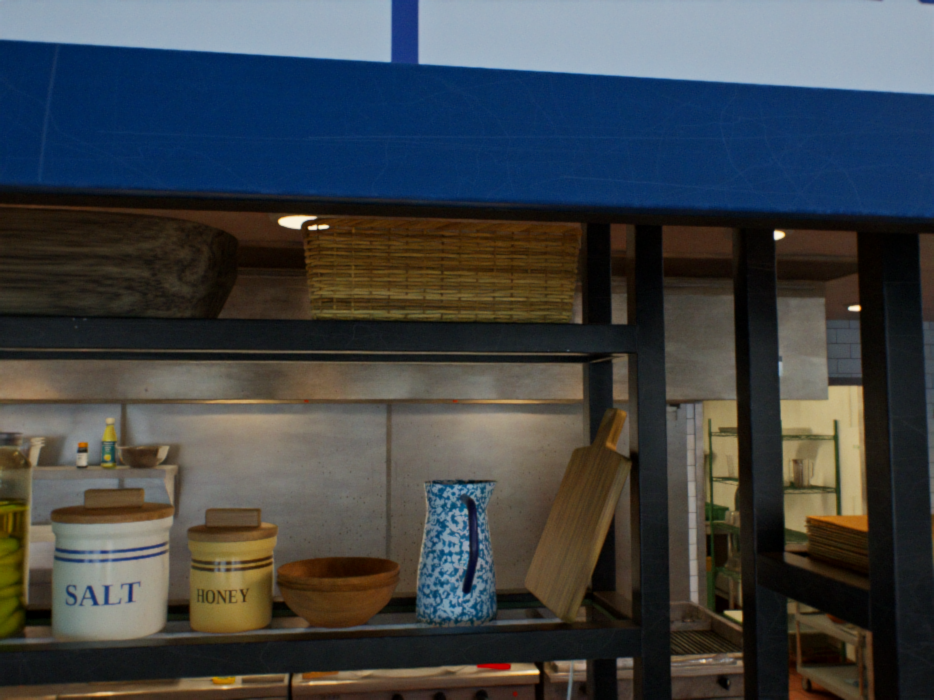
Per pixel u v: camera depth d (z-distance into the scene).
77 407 3.820
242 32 0.447
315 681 3.042
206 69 0.431
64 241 1.013
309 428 3.964
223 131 0.430
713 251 2.516
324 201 0.447
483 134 0.450
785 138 0.476
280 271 2.745
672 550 4.178
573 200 0.455
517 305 1.099
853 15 0.501
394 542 3.982
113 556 1.056
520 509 4.082
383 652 1.036
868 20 0.502
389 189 0.441
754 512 1.009
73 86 0.421
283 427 3.947
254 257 2.535
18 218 1.004
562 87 0.459
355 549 3.954
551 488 4.112
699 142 0.468
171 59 0.429
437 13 0.464
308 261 1.070
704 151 0.468
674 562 4.175
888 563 0.759
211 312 1.163
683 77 0.482
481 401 3.918
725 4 0.489
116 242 1.027
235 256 1.172
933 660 0.750
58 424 3.803
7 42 0.418
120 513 1.064
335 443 3.977
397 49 0.459
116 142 0.422
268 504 3.911
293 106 0.437
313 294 1.073
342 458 3.976
